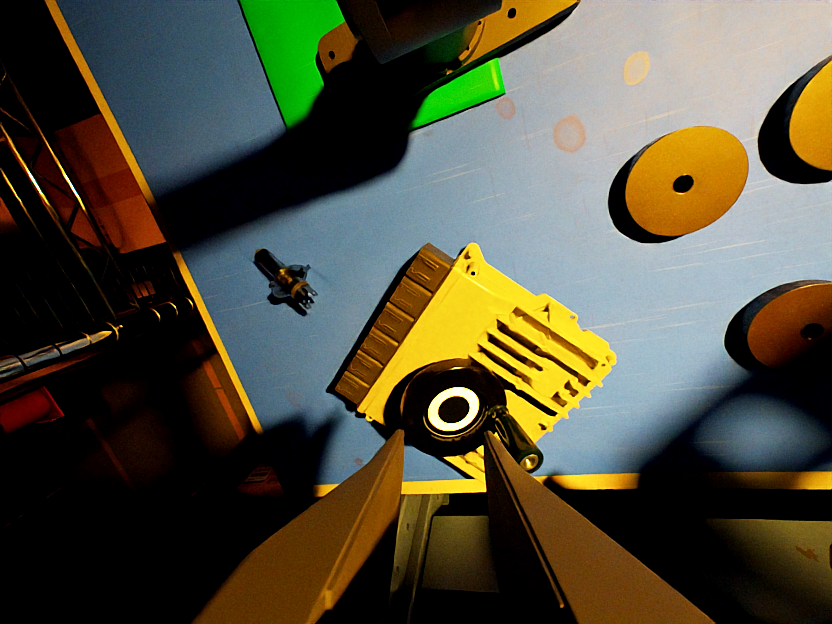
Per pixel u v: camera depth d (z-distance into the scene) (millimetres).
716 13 226
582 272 295
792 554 328
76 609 938
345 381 335
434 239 312
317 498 1330
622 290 293
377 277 336
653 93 245
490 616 527
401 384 322
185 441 1894
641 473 349
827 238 253
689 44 233
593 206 276
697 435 322
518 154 275
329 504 75
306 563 58
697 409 314
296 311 369
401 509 410
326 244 336
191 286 391
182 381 1743
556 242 291
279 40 279
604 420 336
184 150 335
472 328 288
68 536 2475
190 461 1943
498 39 241
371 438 407
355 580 64
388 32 153
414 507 443
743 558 333
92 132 624
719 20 227
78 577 2607
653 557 349
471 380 281
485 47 244
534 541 63
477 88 262
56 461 2201
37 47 1306
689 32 232
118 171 640
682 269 278
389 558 93
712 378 302
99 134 623
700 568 333
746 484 330
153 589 2485
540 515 70
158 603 2308
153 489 2101
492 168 283
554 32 245
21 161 338
